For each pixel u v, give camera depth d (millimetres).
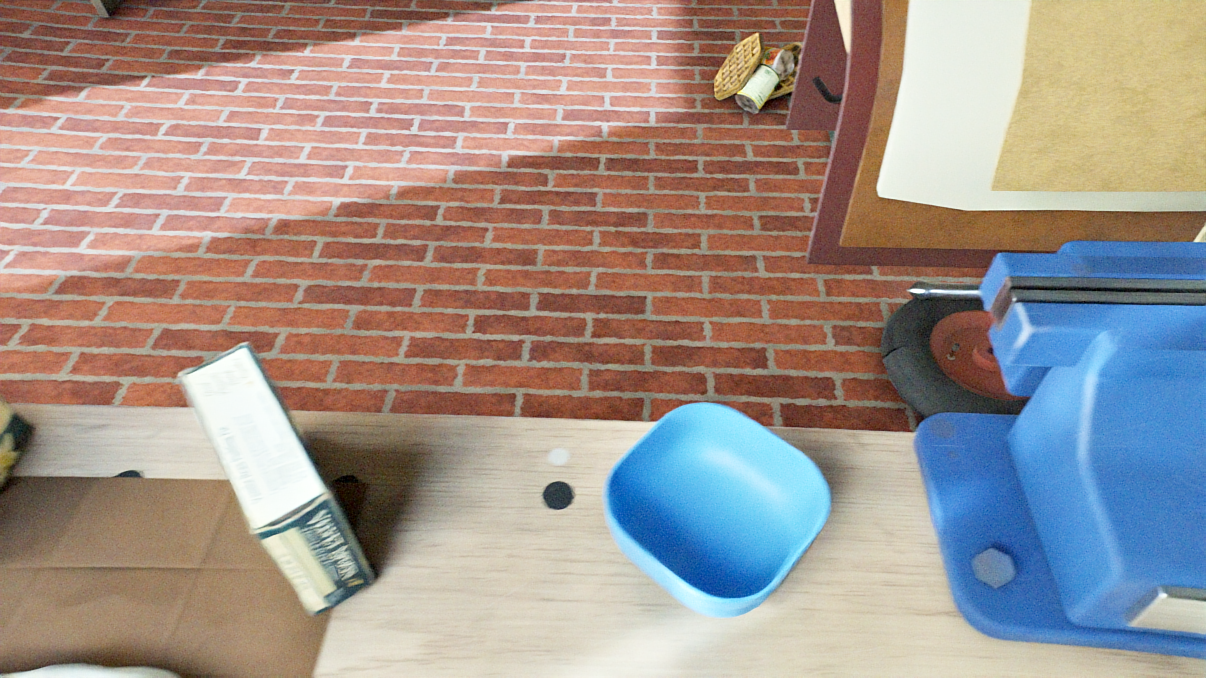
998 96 785
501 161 2106
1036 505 437
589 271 1844
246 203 1988
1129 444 397
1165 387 392
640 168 2090
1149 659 413
